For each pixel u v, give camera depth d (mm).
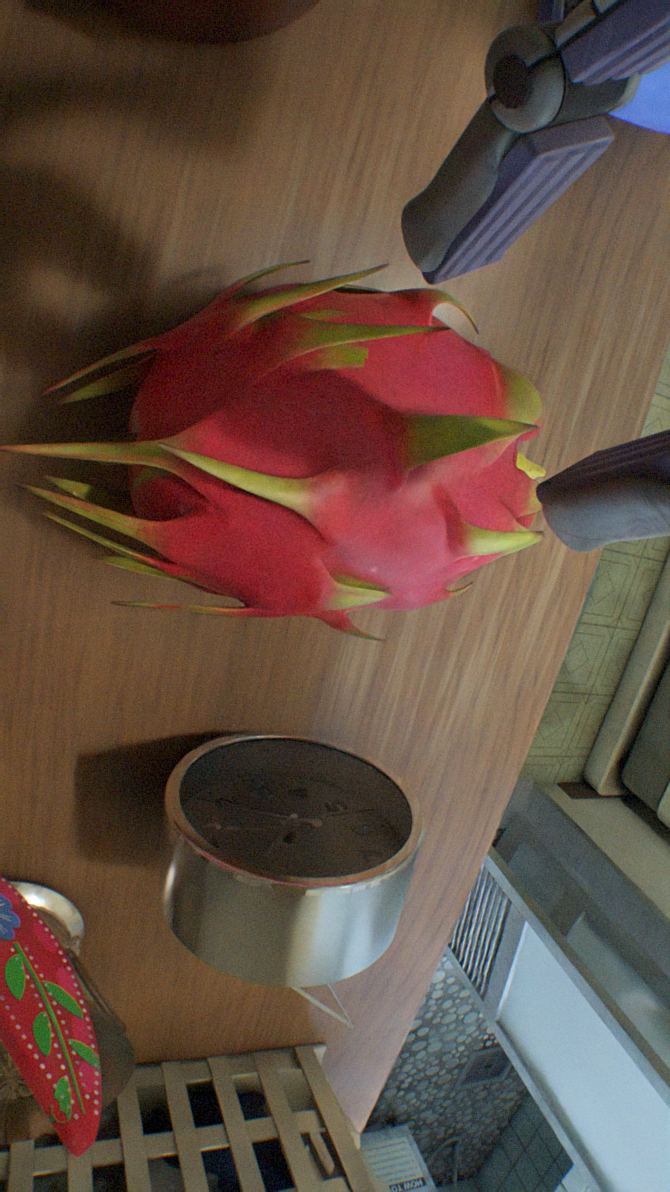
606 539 107
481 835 307
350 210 195
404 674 260
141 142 169
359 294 161
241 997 295
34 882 237
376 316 148
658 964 1092
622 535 102
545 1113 1112
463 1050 1809
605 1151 971
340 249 198
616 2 59
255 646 235
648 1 56
